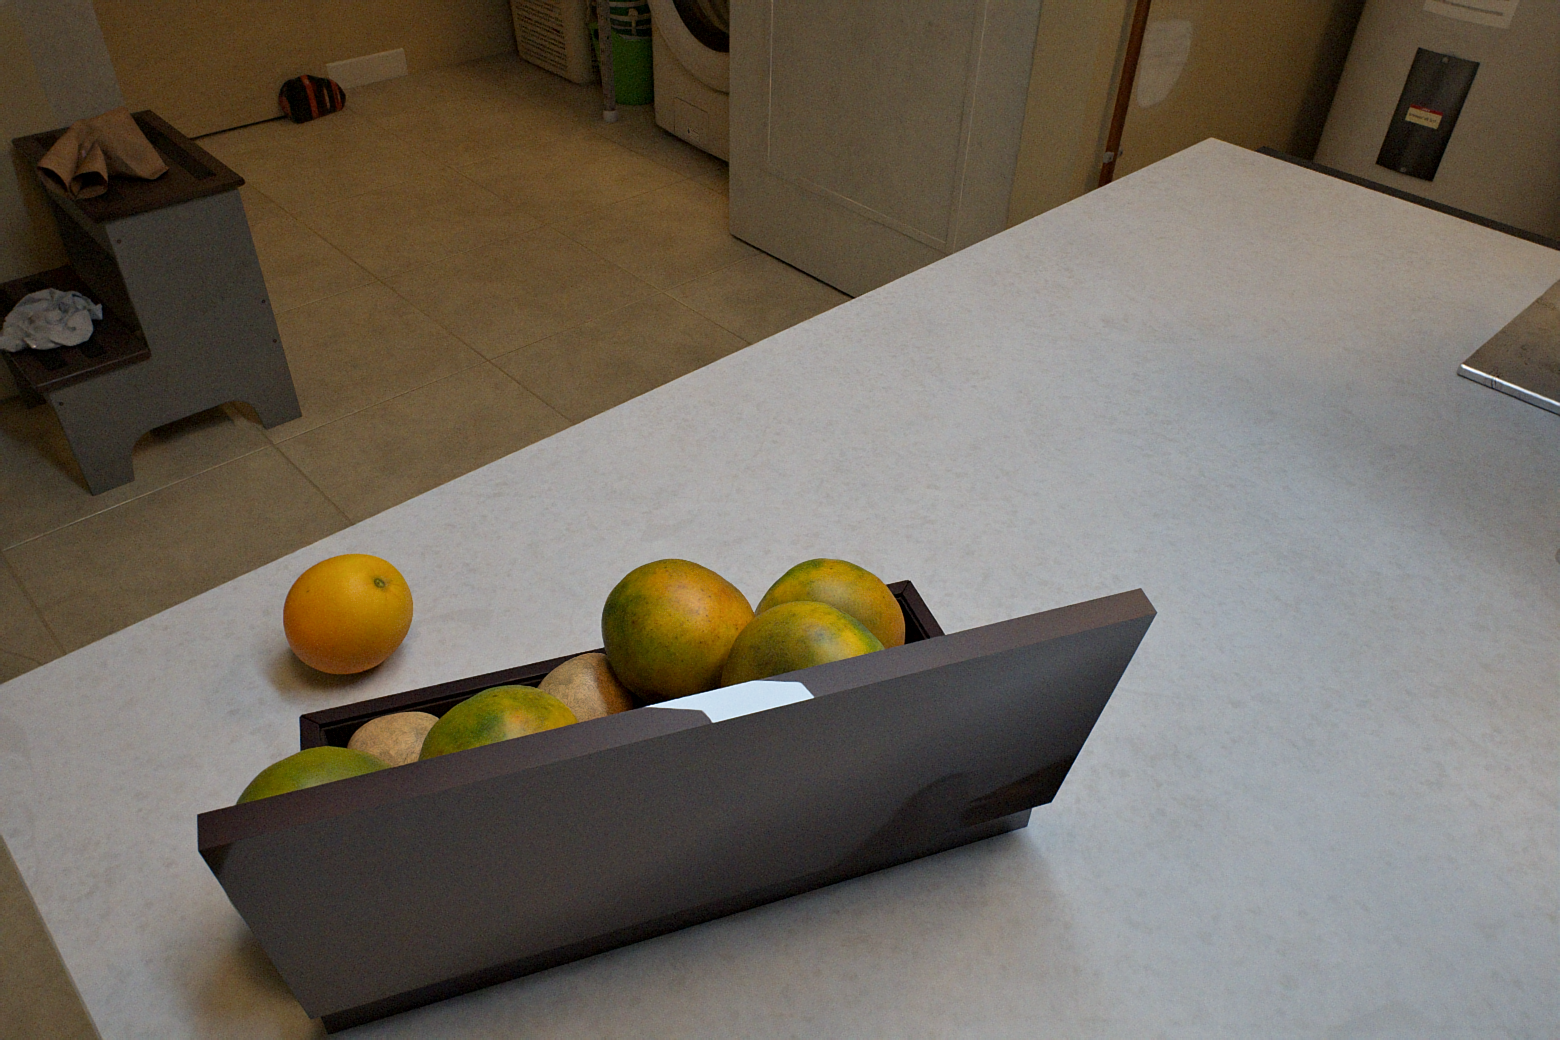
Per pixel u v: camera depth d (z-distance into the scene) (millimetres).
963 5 2056
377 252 2717
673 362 2375
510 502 755
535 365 2350
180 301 1919
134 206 1786
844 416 845
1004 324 959
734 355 907
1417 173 2177
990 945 518
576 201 2974
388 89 3573
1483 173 2128
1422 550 745
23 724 599
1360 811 582
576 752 367
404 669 637
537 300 2561
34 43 1963
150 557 1861
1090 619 421
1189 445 830
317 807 347
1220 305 997
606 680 568
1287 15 2295
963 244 2291
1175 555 734
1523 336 951
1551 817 583
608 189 3038
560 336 2442
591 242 2793
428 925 420
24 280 2074
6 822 552
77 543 1882
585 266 2694
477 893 414
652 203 2979
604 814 401
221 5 3088
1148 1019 493
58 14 1967
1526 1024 497
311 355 2353
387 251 2723
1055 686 445
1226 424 853
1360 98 2237
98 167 1771
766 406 853
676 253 2761
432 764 360
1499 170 2118
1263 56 2308
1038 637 414
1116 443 829
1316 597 707
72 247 2090
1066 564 724
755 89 2546
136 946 505
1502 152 2098
